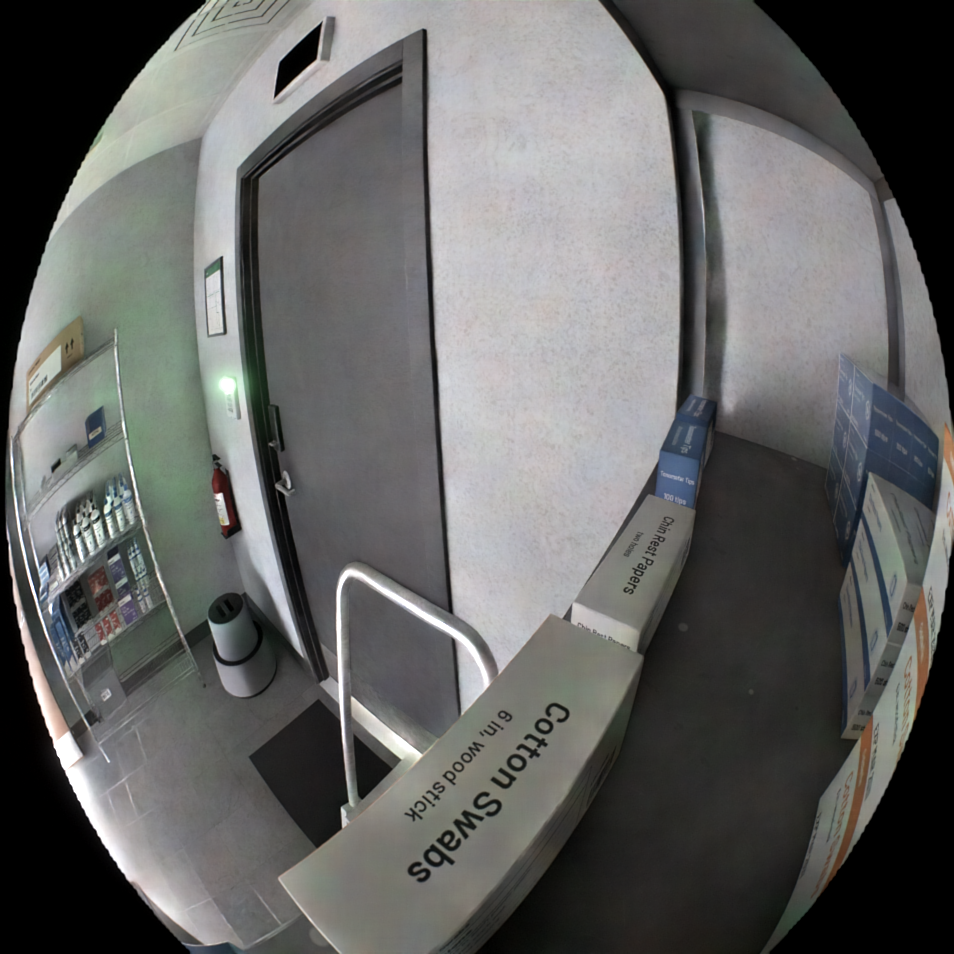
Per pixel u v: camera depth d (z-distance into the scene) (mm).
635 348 659
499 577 1007
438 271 850
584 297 686
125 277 1393
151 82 435
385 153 915
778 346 495
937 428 128
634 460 721
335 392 1321
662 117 477
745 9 82
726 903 95
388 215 976
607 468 759
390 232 990
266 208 1314
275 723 1865
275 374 1557
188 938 251
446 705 1312
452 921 83
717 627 257
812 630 225
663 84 384
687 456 355
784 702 186
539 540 904
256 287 1459
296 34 840
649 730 202
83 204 734
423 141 743
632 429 707
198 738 1643
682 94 398
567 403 771
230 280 1498
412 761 941
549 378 777
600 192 600
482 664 544
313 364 1360
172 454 1990
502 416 867
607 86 507
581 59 506
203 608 2302
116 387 1530
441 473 1014
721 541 340
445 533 1067
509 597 1008
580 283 681
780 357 498
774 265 455
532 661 172
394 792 123
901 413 179
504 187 699
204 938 530
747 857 112
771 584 280
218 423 2012
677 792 164
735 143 414
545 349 764
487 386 867
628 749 195
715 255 519
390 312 1072
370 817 113
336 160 1022
